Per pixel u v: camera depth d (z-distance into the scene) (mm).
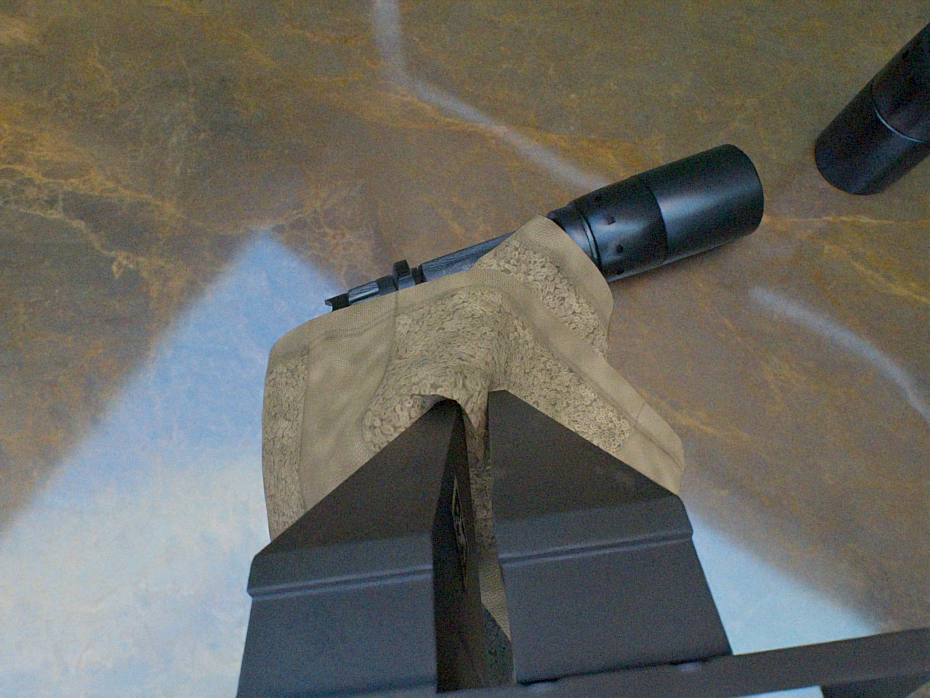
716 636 67
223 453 222
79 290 241
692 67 260
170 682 202
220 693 201
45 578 212
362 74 264
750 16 267
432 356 160
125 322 237
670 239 208
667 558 74
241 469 220
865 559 207
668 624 69
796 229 239
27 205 252
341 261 241
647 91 258
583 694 62
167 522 216
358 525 85
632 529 75
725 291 233
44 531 216
